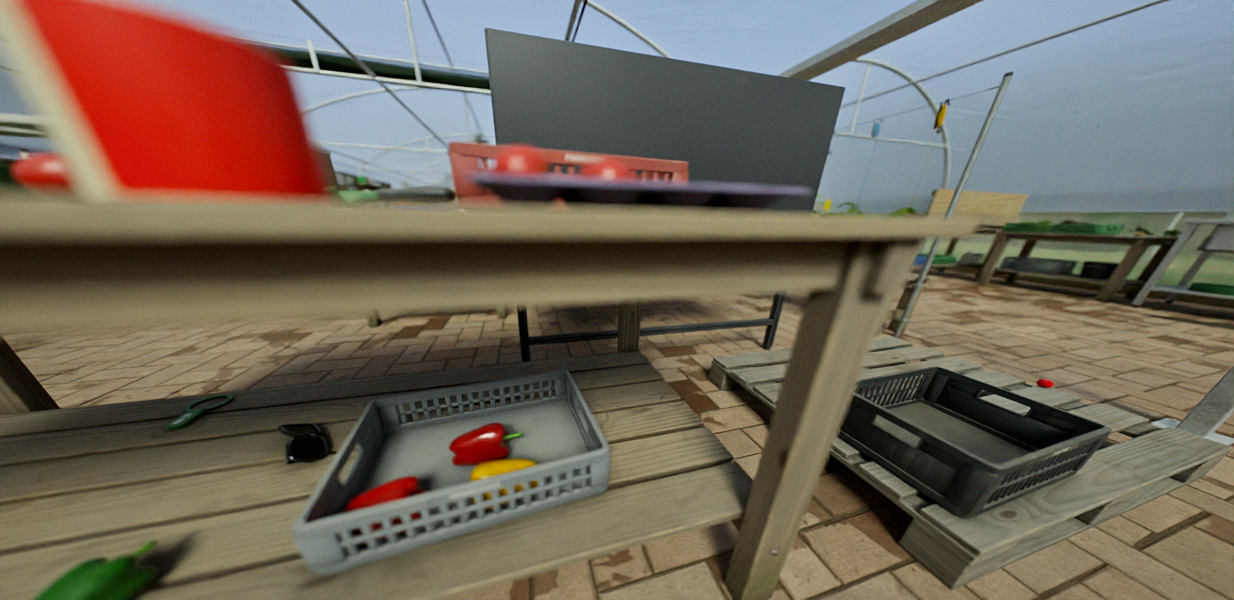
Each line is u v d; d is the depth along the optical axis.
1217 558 0.640
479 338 1.699
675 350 1.589
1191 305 2.739
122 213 0.135
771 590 0.541
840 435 0.798
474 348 1.563
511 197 0.256
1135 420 0.903
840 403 0.383
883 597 0.561
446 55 3.672
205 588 0.391
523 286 0.234
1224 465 0.892
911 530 0.627
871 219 0.251
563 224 0.187
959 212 3.351
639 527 0.479
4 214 0.126
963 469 0.576
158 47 0.144
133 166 0.152
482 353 1.511
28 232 0.130
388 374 1.298
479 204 0.485
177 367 1.319
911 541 0.629
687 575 0.590
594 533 0.468
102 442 0.629
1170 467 0.729
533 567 0.422
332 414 0.730
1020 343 1.777
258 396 0.794
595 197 0.270
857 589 0.573
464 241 0.211
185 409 0.726
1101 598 0.568
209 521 0.474
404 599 0.384
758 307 2.409
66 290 0.168
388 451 0.610
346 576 0.407
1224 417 0.971
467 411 0.714
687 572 0.595
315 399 0.787
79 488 0.526
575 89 0.950
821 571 0.601
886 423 0.854
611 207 0.279
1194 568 0.620
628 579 0.582
